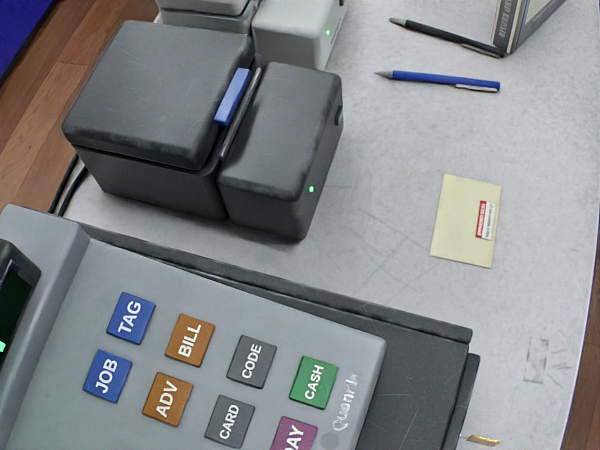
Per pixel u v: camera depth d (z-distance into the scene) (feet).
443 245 1.886
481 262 1.846
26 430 1.265
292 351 1.358
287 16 2.030
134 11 6.736
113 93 1.781
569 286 1.774
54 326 1.352
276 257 1.949
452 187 1.962
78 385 1.309
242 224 1.951
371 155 2.051
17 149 6.141
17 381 1.254
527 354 1.711
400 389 1.396
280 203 1.728
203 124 1.689
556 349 1.702
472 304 1.801
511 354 1.720
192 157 1.666
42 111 6.302
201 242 2.004
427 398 1.377
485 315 1.781
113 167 1.882
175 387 1.304
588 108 2.022
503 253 1.851
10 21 6.201
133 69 1.809
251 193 1.734
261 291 1.540
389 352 1.435
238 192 1.754
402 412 1.373
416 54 2.205
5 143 6.202
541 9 2.081
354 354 1.360
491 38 2.173
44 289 1.307
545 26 2.202
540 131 2.008
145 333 1.357
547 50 2.150
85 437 1.269
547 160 1.959
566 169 1.935
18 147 6.149
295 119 1.788
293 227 1.844
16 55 6.646
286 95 1.828
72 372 1.318
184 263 1.599
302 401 1.308
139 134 1.703
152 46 1.839
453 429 1.375
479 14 2.259
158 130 1.699
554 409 1.631
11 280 1.197
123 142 1.714
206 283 1.404
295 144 1.753
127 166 1.841
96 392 1.293
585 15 2.209
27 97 6.427
